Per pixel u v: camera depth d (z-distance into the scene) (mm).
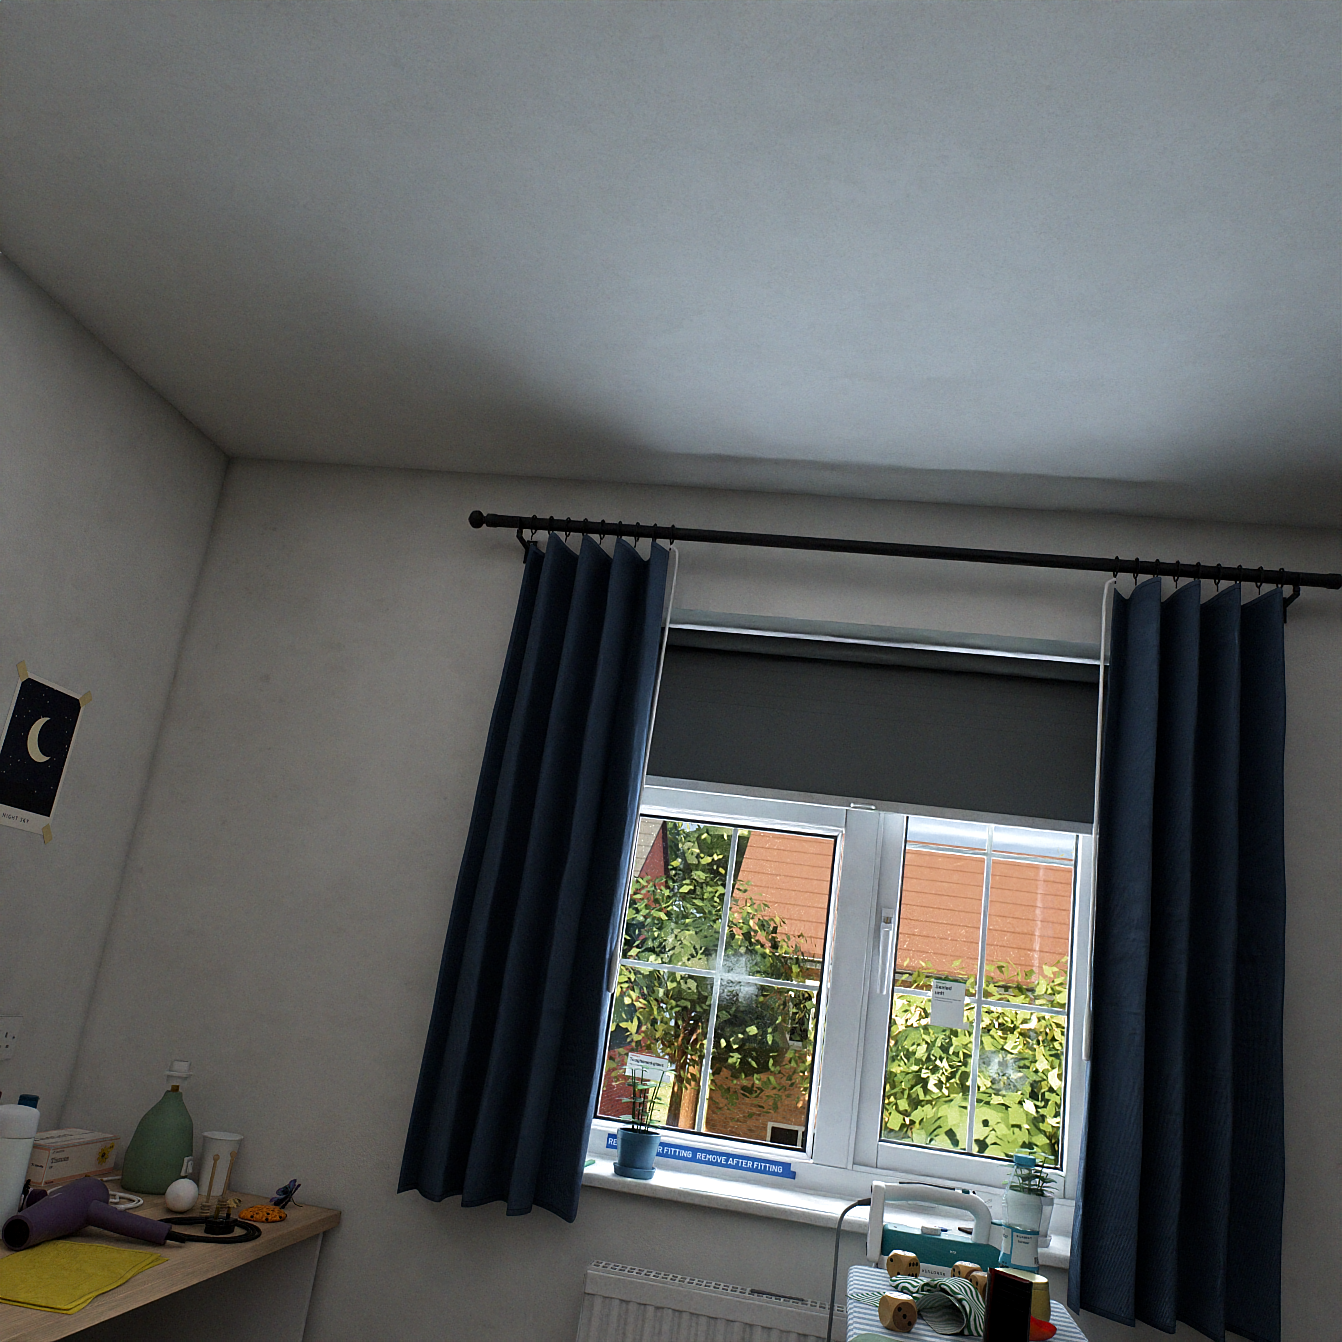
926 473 2530
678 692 2765
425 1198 2409
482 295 2094
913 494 2639
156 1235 1956
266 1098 2512
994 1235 2001
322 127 1720
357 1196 2430
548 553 2588
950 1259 1971
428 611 2773
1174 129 1501
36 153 1873
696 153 1665
